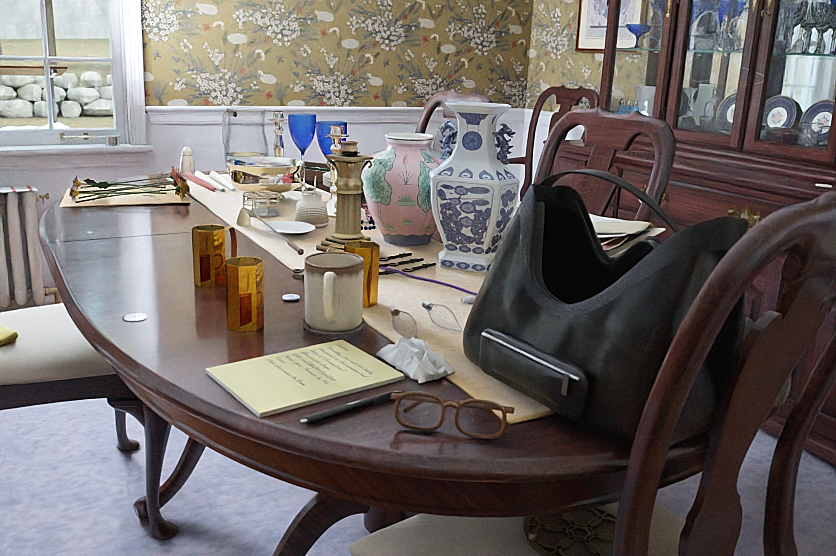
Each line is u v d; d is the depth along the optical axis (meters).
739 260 0.635
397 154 1.575
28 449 2.218
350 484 0.860
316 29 3.576
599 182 1.812
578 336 0.847
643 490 0.761
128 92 3.248
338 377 0.951
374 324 1.151
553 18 4.003
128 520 1.913
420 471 0.778
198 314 1.167
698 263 0.755
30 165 3.118
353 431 0.830
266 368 0.968
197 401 0.889
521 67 4.199
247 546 1.839
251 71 3.478
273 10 3.454
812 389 0.940
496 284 0.962
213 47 3.367
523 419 0.869
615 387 0.802
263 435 0.829
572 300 1.073
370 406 0.891
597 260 1.002
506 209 1.421
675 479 0.927
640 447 0.736
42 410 2.458
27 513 1.916
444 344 1.085
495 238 1.446
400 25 3.780
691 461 0.941
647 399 0.722
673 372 0.683
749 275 0.647
